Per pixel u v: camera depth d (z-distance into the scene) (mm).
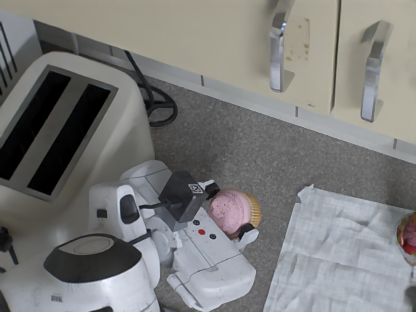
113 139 1423
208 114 1666
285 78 993
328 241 1551
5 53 1533
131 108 1451
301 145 1635
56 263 1146
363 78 967
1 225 1390
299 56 978
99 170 1407
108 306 1086
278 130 1649
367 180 1602
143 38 1051
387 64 939
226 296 1282
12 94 1455
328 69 977
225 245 1306
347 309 1498
